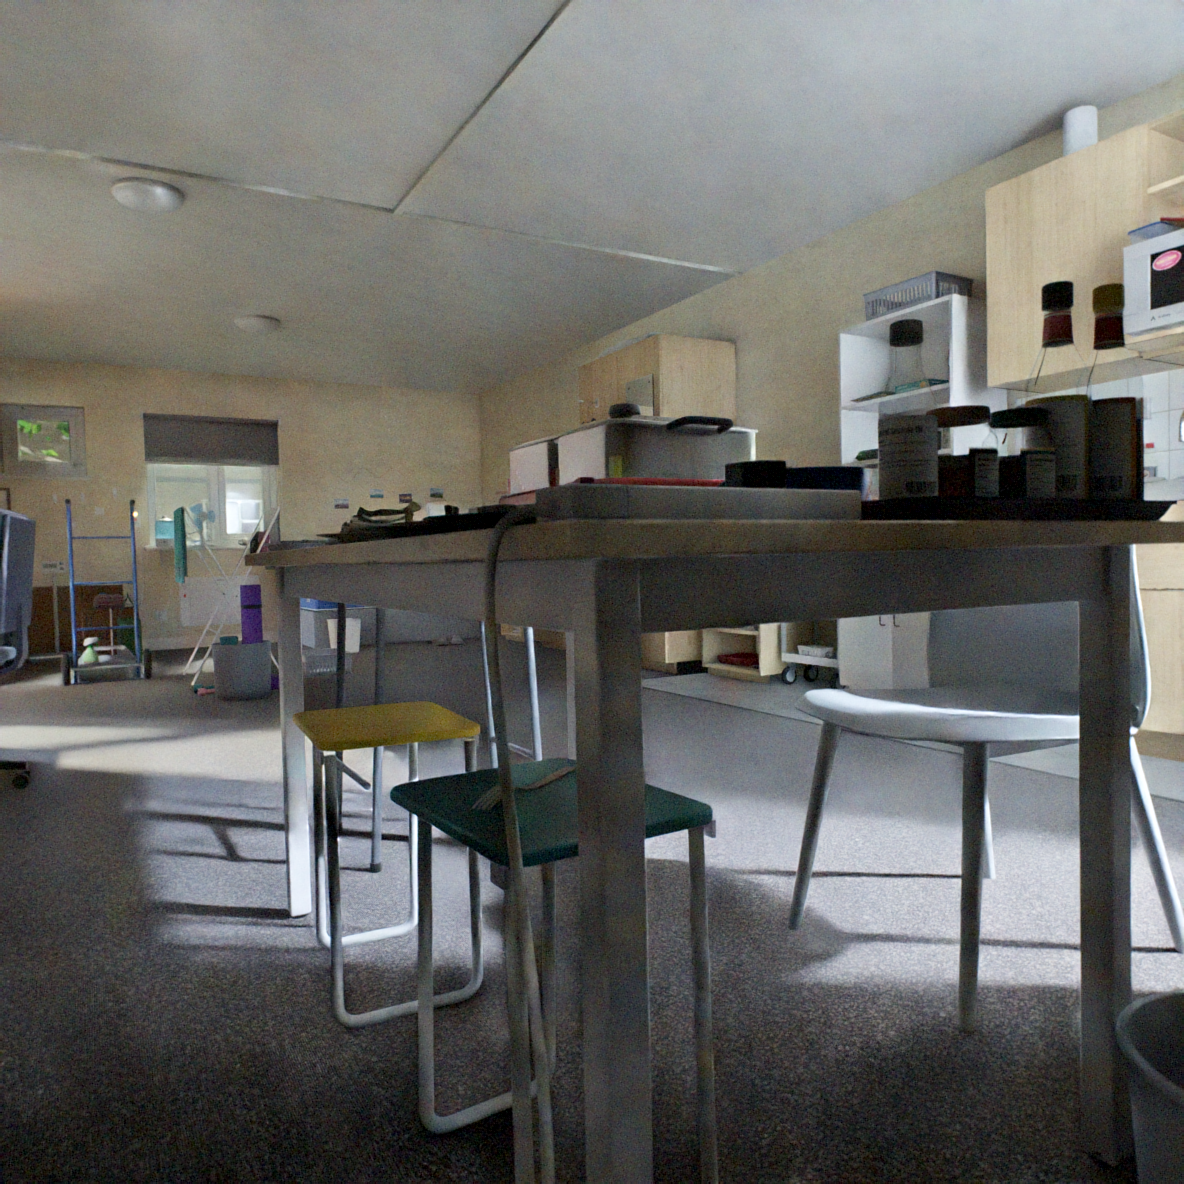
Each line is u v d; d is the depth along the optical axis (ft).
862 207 14.637
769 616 2.424
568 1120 3.654
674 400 17.365
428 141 11.976
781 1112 3.673
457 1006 4.612
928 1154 3.396
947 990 4.656
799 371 16.587
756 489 2.395
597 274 17.764
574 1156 3.433
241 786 9.339
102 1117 3.749
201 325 20.802
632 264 17.208
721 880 6.308
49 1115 3.772
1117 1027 2.654
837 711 5.041
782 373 16.992
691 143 12.218
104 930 5.694
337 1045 4.266
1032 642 5.635
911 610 2.708
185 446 25.517
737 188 13.757
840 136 12.119
